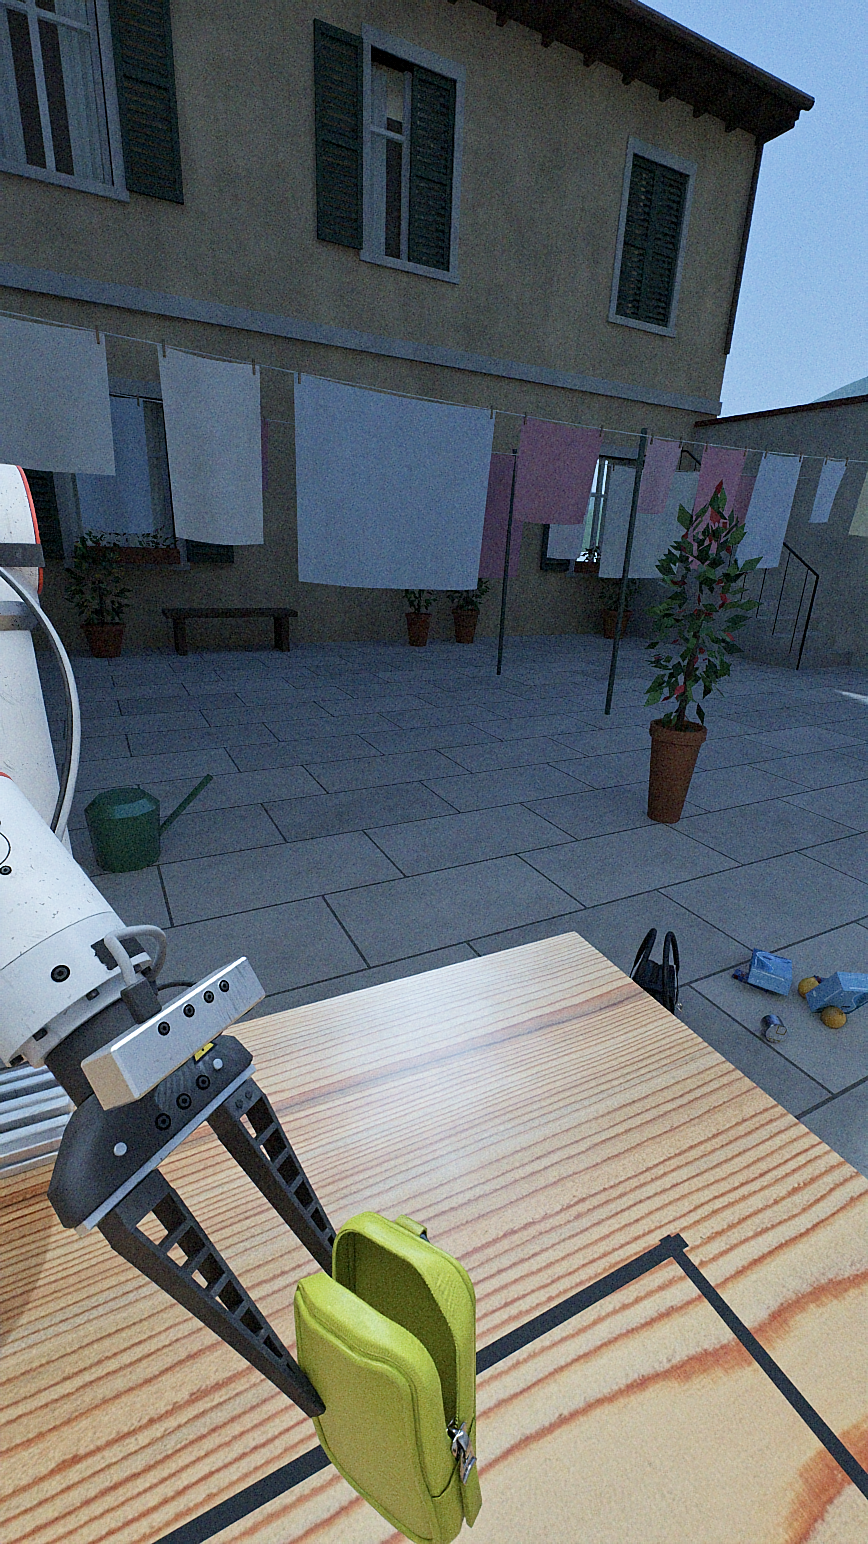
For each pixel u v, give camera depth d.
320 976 2.075
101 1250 0.592
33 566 0.590
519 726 4.978
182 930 2.278
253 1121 0.378
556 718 5.253
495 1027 0.884
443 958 2.192
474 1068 0.814
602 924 2.431
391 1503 0.299
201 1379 0.505
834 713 5.852
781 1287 0.587
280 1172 0.369
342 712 5.137
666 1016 0.920
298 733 4.553
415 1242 0.309
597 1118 0.752
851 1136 1.591
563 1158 0.701
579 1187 0.670
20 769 0.614
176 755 4.005
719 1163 0.703
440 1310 0.309
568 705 5.693
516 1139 0.720
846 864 2.995
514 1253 0.605
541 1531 0.436
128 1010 0.336
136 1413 0.484
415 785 3.702
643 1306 0.568
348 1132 0.719
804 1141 0.734
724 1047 1.857
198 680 5.978
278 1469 0.459
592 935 2.360
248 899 2.487
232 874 2.661
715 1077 0.818
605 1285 0.582
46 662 6.433
